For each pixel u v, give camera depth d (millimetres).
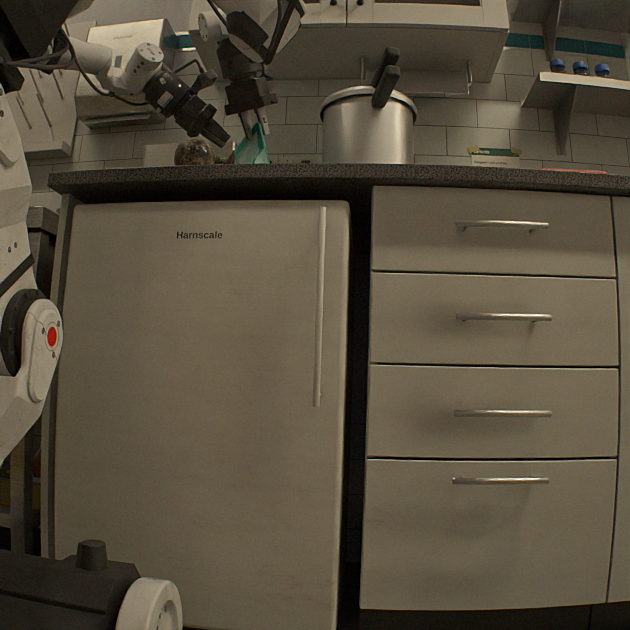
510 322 985
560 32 1703
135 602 705
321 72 1698
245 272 1020
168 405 1000
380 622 999
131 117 1698
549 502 937
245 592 945
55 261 1095
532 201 1010
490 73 1636
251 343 1003
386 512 960
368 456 995
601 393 954
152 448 993
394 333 1000
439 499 955
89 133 1791
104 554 763
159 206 1052
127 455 995
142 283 1034
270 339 1001
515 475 949
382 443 977
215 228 1036
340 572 1062
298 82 1749
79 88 1673
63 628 617
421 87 1550
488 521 942
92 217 1062
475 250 1007
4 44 668
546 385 965
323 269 967
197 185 1071
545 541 928
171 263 1035
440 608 928
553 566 920
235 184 1063
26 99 1822
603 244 988
